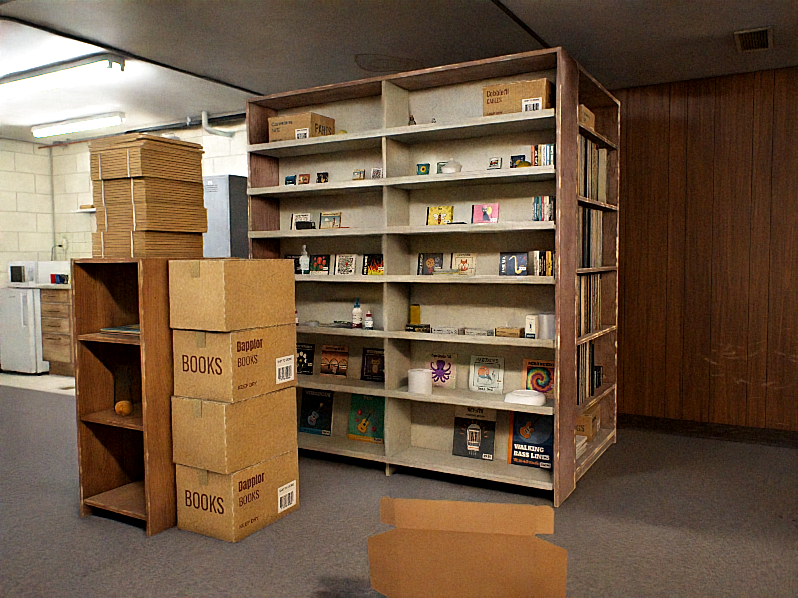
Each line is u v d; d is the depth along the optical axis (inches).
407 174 138.72
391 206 133.38
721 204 156.45
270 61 164.81
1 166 263.23
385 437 134.88
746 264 154.60
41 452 153.65
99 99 202.18
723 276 157.13
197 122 226.80
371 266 143.69
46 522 112.44
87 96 198.38
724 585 89.07
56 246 282.61
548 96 115.88
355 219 146.55
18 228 269.63
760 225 152.73
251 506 106.75
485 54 160.55
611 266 155.49
